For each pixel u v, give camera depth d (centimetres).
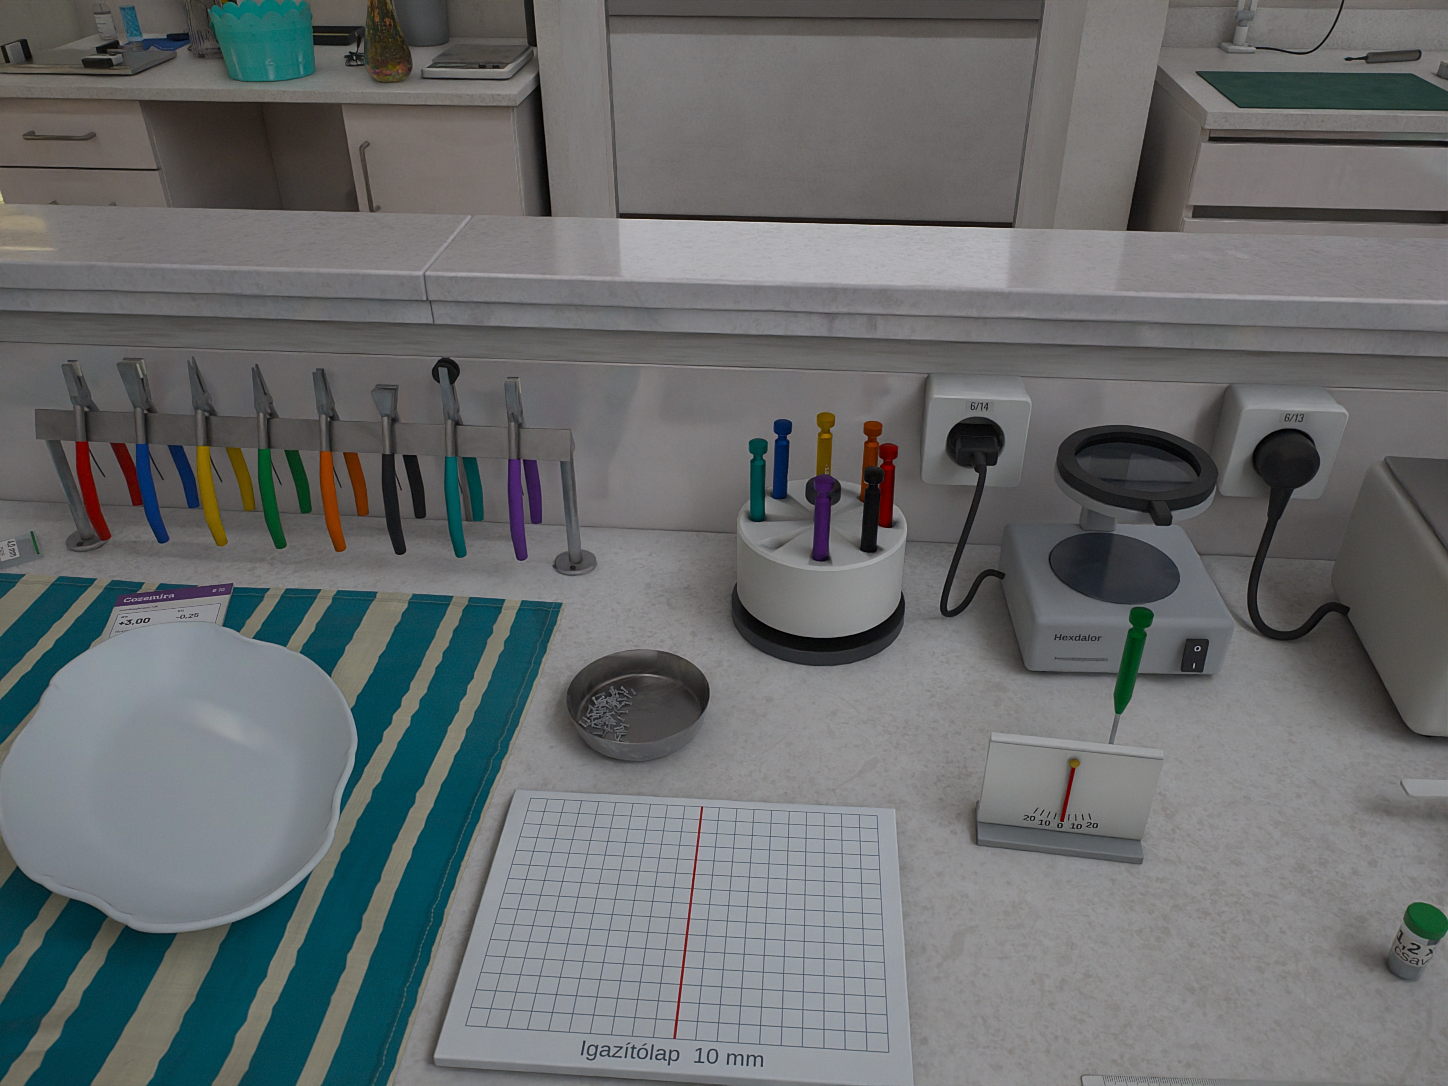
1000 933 60.7
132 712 73.6
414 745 72.5
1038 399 84.5
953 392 81.0
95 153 236.9
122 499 96.7
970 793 69.0
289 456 88.4
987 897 62.6
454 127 227.5
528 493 89.0
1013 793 64.6
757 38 385.5
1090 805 64.2
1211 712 74.9
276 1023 56.4
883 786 69.5
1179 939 60.3
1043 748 62.6
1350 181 211.6
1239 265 81.9
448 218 91.4
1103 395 83.8
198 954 59.7
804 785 69.6
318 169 286.2
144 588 86.7
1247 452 80.8
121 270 83.4
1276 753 71.7
